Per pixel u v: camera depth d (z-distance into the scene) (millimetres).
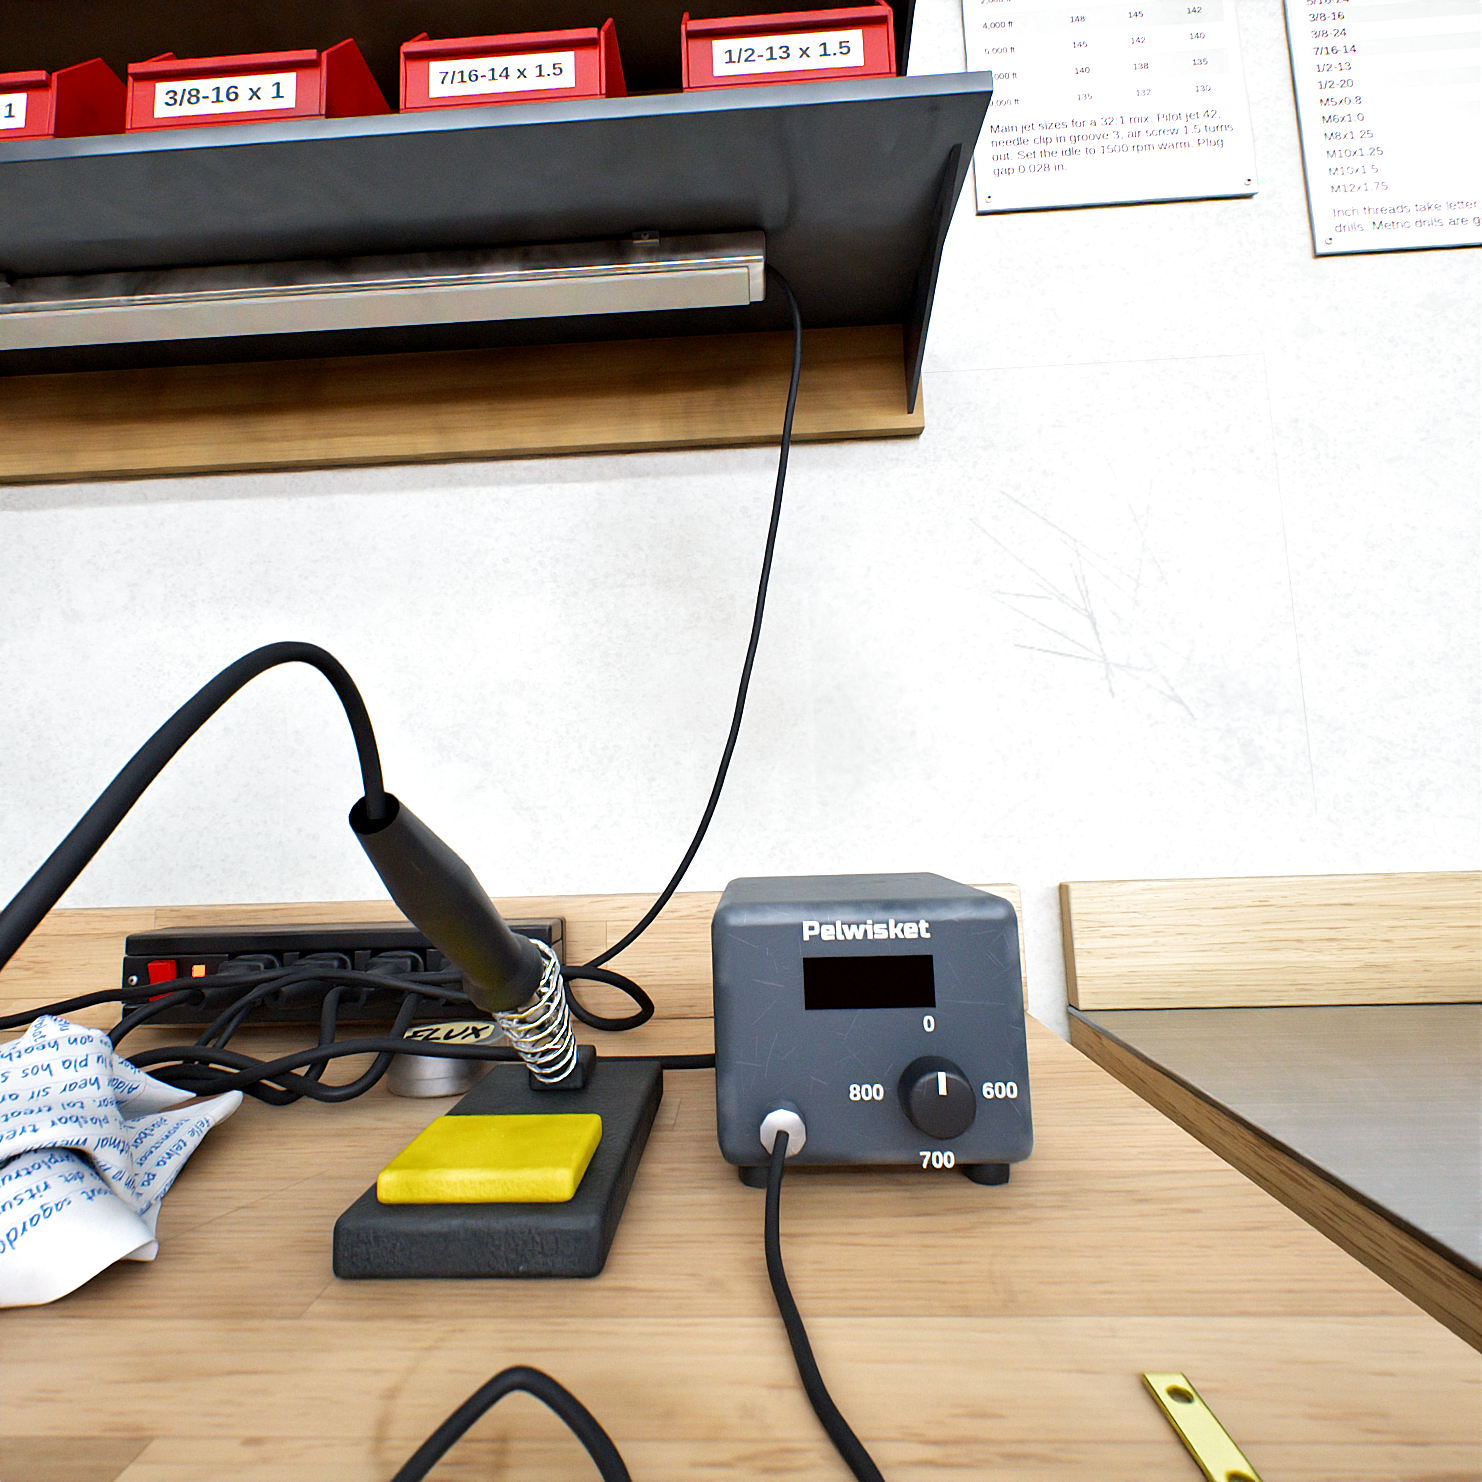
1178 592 561
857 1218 262
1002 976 282
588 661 577
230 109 413
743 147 420
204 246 479
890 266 516
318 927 514
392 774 575
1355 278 580
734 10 550
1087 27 606
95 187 433
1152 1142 313
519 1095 336
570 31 404
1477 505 558
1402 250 580
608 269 481
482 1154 254
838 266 514
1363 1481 156
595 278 484
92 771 587
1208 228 590
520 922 507
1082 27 606
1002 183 596
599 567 584
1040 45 606
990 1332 203
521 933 495
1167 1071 399
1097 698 556
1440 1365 187
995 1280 226
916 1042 281
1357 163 584
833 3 547
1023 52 607
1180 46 601
